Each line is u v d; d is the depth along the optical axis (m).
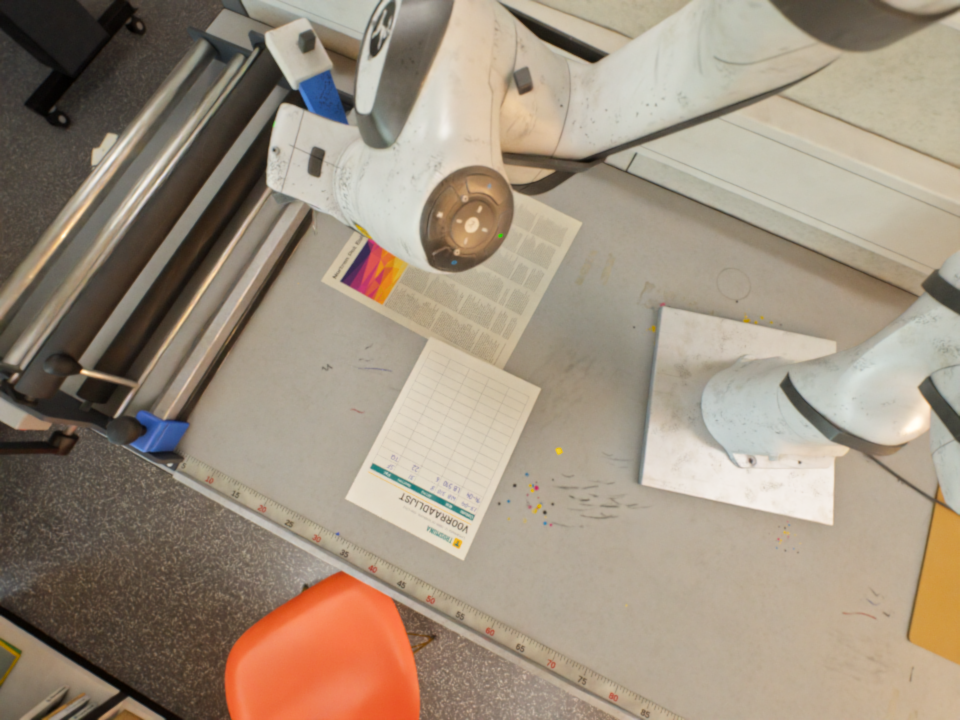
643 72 0.225
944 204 0.475
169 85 0.696
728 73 0.170
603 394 0.634
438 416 0.622
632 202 0.709
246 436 0.614
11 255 1.641
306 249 0.683
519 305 0.664
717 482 0.592
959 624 0.563
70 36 1.601
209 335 0.601
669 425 0.609
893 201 0.501
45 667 1.226
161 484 1.451
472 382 0.634
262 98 0.624
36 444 0.551
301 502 0.594
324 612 0.981
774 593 0.573
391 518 0.590
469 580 0.573
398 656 0.941
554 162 0.281
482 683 1.324
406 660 0.936
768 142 0.506
